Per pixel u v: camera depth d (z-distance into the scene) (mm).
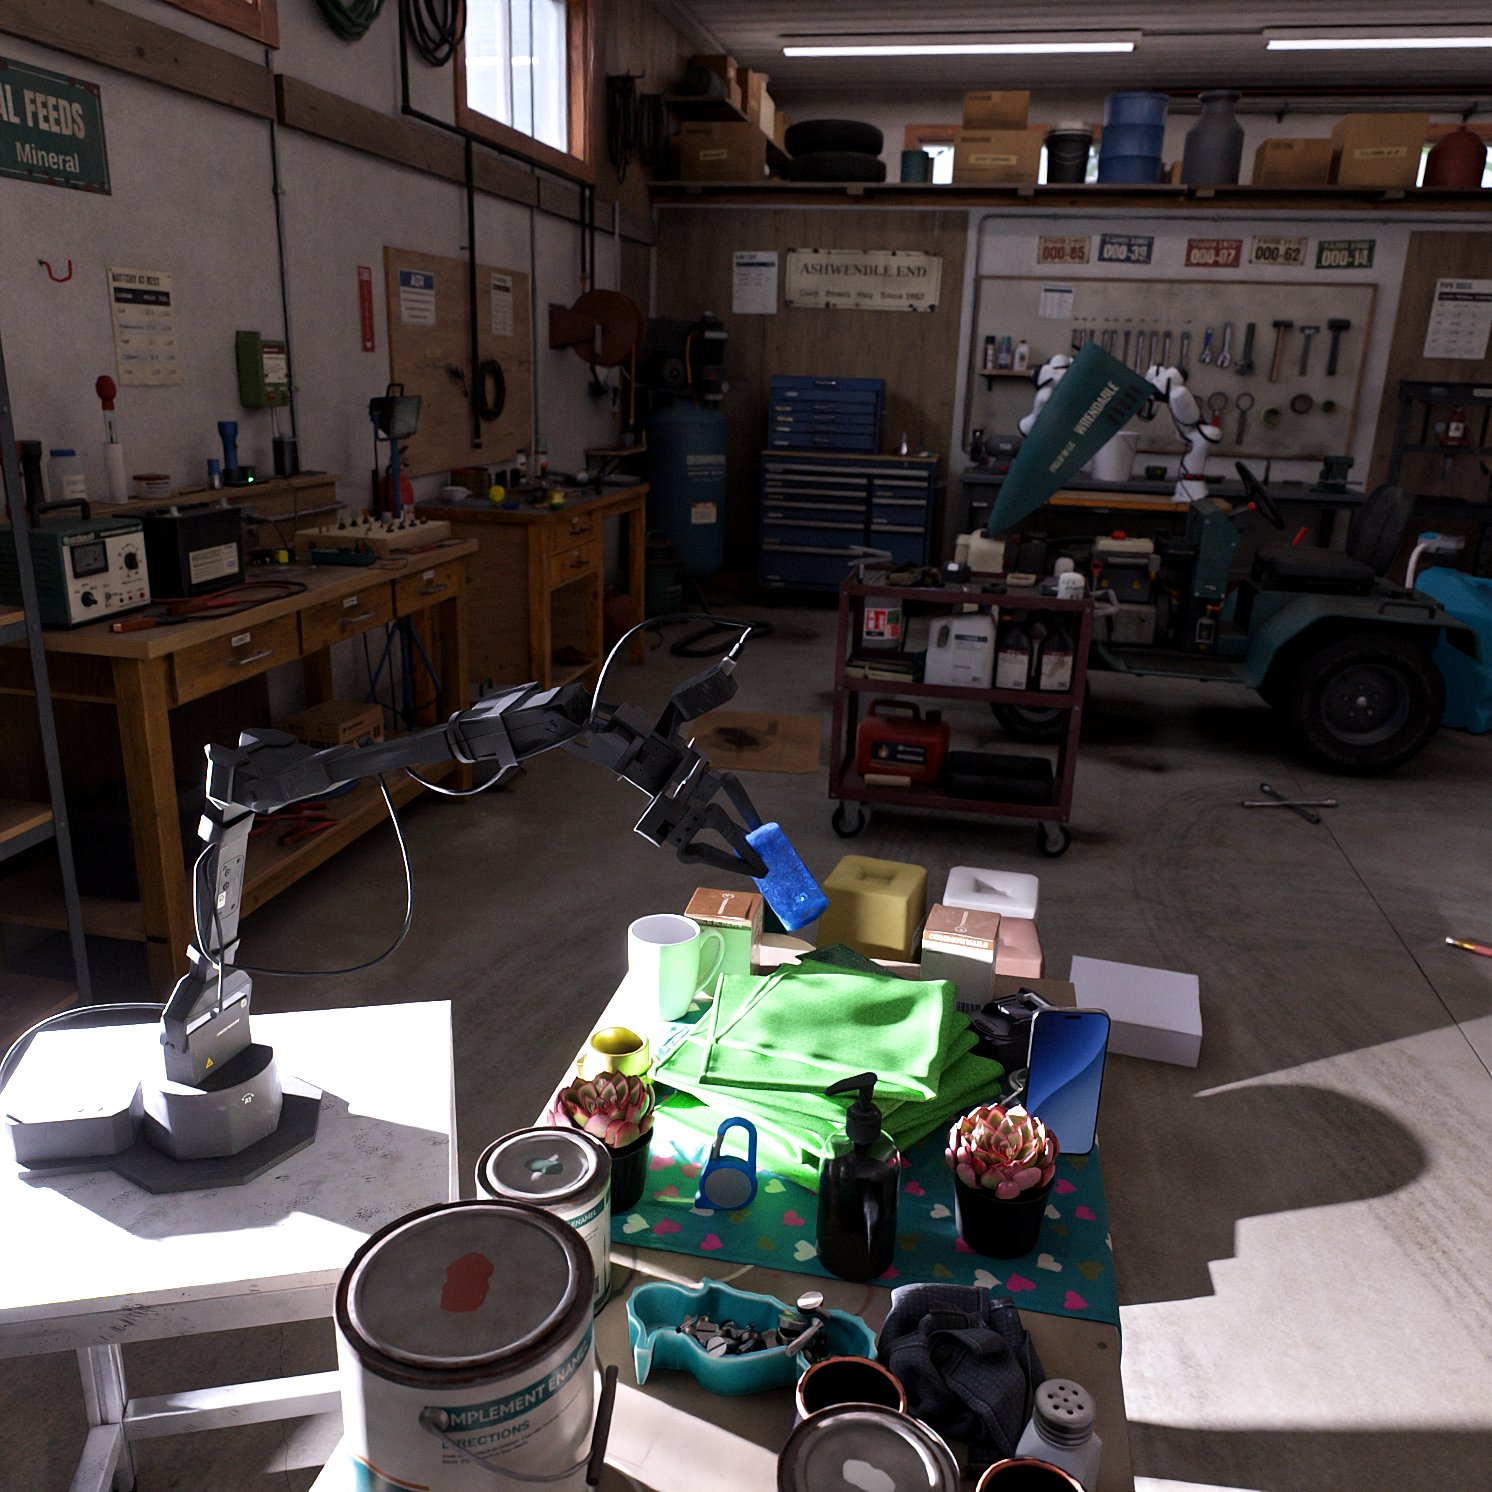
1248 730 5446
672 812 979
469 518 4823
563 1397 752
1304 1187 2385
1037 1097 1218
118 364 3295
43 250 3014
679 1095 1303
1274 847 4109
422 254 4848
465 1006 2942
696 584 7023
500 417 5724
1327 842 4170
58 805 2580
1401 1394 1904
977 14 7952
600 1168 1005
